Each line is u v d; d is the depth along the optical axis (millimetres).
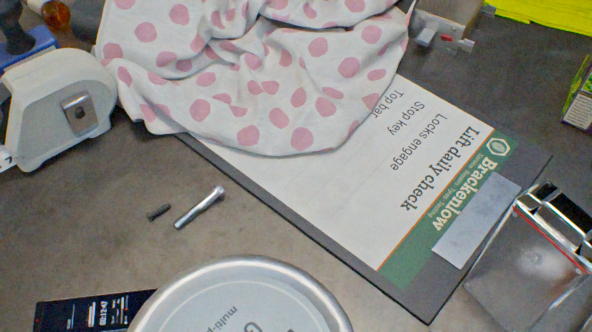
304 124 394
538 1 487
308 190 382
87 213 378
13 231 370
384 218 369
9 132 365
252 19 444
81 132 395
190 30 436
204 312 244
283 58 444
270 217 374
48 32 444
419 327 331
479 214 369
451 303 339
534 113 423
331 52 428
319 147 393
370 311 337
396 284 343
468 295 342
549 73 446
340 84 432
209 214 376
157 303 245
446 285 343
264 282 252
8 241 366
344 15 444
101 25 425
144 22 426
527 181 385
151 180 392
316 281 250
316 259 357
